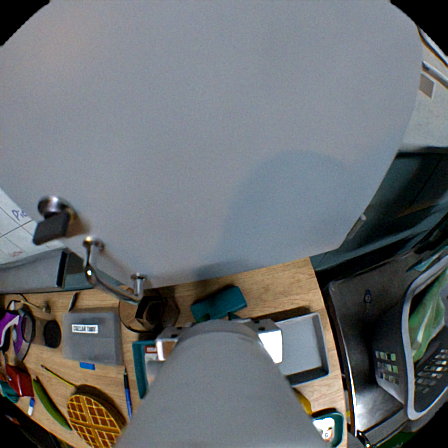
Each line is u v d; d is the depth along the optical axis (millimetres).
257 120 83
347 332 435
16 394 209
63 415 232
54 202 95
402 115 75
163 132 81
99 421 219
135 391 295
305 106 77
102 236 138
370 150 102
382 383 286
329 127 88
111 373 317
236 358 76
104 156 84
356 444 465
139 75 57
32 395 239
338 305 481
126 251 161
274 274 395
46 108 52
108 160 86
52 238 91
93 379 307
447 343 244
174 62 55
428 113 132
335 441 169
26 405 207
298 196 134
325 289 517
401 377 204
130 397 286
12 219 172
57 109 55
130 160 90
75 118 63
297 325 329
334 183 127
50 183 86
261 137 91
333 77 63
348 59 53
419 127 157
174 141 86
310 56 55
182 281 240
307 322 328
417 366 288
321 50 52
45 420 197
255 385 54
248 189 122
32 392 248
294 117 82
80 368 321
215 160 100
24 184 79
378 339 346
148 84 61
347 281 510
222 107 75
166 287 413
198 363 72
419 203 345
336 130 89
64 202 98
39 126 58
